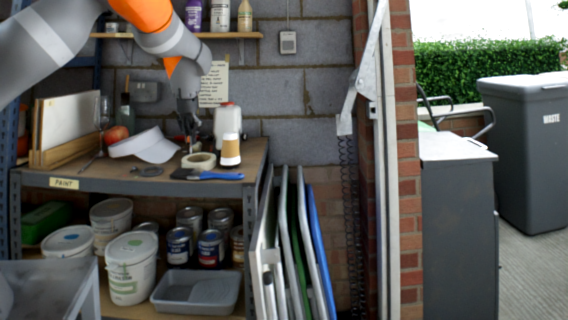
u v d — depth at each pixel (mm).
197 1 1187
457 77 2598
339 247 1117
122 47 1176
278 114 1216
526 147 1579
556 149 1579
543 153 1571
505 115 1756
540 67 2647
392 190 959
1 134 735
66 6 513
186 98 912
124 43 1245
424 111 2186
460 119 2117
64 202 1053
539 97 1596
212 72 1236
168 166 848
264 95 1229
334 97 1240
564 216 1527
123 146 858
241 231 967
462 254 993
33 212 948
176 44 786
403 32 1141
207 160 852
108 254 736
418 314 930
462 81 2526
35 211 957
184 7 1288
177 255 878
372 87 1029
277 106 1223
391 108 1015
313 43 1281
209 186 745
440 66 2564
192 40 852
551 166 1564
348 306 1067
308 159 1185
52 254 705
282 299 627
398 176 1033
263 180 1154
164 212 1115
